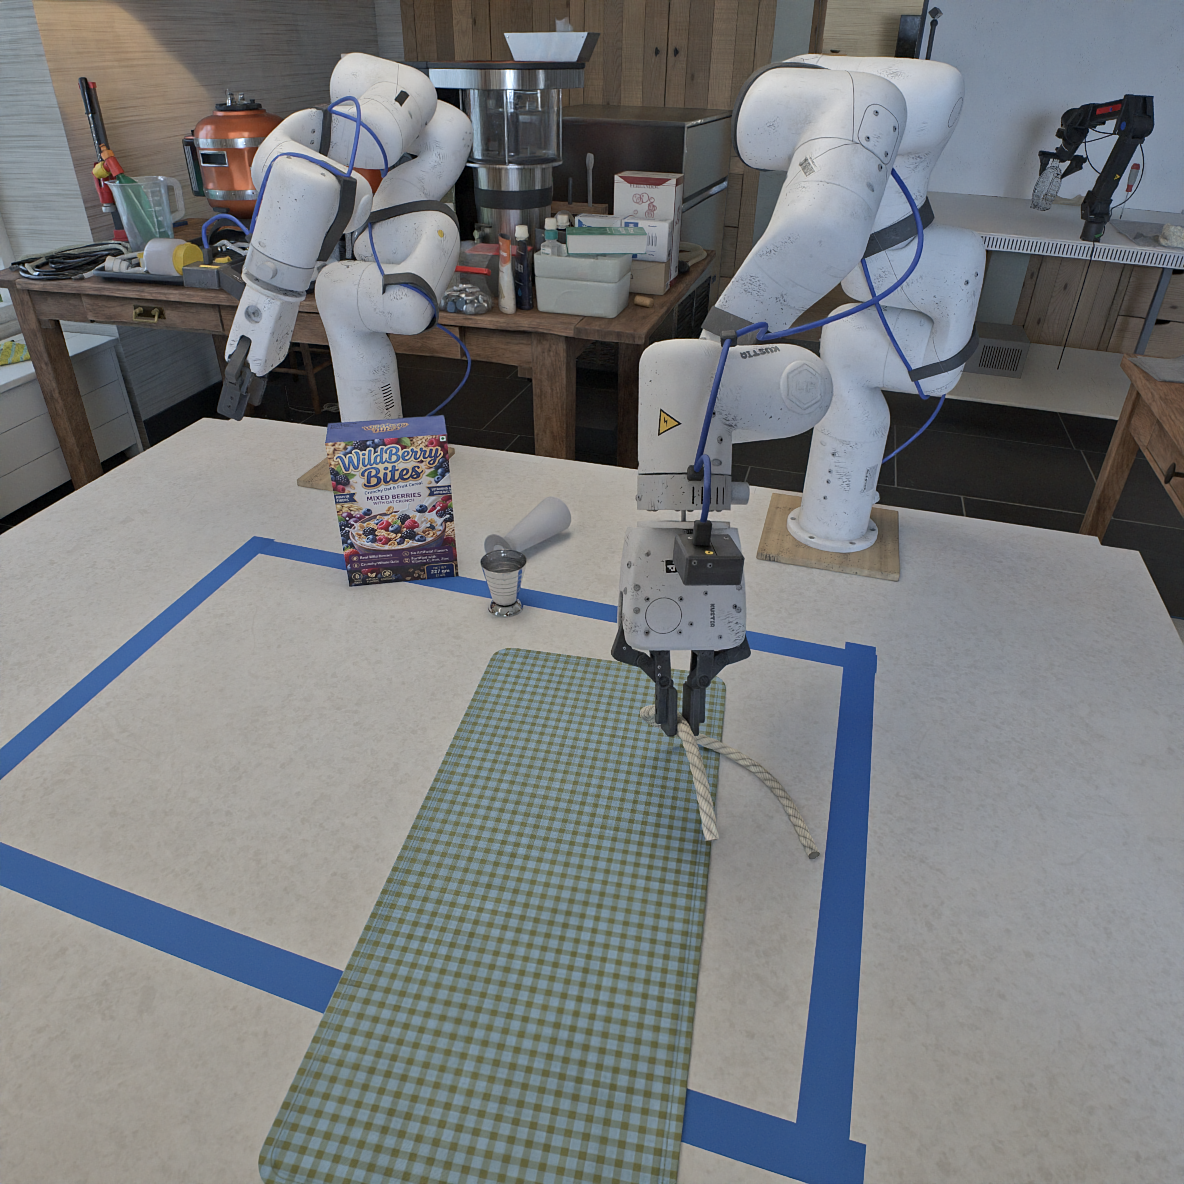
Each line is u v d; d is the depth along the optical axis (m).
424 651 0.962
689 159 3.120
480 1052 0.576
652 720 0.794
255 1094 0.551
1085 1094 0.552
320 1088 0.553
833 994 0.617
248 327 0.958
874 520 1.208
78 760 0.809
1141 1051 0.576
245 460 1.389
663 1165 0.516
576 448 3.160
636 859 0.717
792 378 0.646
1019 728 0.861
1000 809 0.769
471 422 3.410
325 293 1.169
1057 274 3.766
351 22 3.858
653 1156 0.521
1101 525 1.854
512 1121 0.538
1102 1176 0.508
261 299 0.946
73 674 0.919
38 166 2.654
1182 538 2.680
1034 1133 0.532
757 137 0.723
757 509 1.258
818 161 0.677
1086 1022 0.595
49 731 0.842
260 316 0.963
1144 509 2.847
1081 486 2.990
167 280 2.190
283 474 1.345
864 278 0.932
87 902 0.674
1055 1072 0.565
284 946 0.646
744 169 3.929
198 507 1.250
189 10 2.931
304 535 1.181
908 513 1.260
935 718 0.874
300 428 1.510
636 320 1.943
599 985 0.620
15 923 0.655
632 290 2.155
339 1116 0.538
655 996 0.613
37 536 1.175
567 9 3.780
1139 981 0.622
